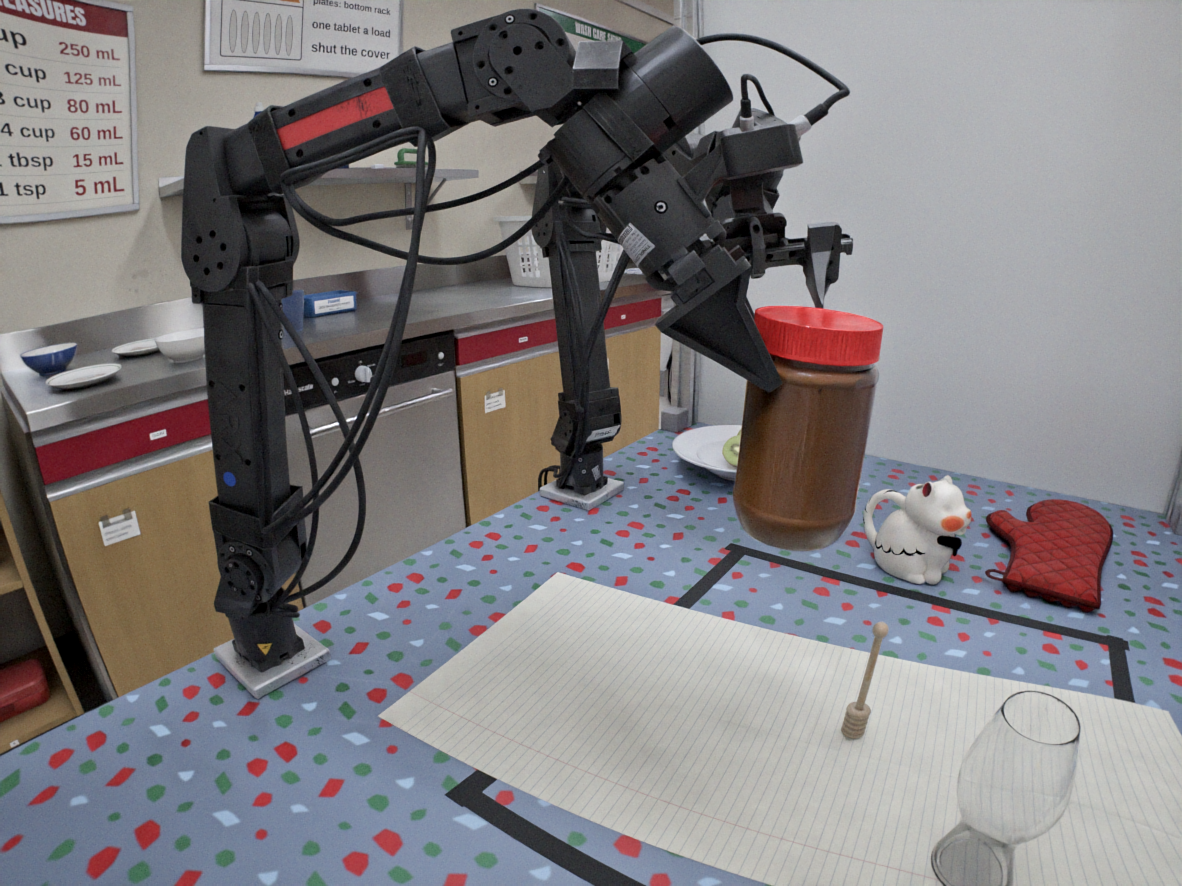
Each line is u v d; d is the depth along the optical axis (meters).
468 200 0.441
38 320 1.394
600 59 0.357
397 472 1.800
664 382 2.944
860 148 0.965
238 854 0.348
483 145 2.636
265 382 0.441
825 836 0.380
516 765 0.460
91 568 1.110
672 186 0.386
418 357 1.785
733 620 0.646
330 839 0.375
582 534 0.834
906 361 1.012
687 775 0.449
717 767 0.455
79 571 1.087
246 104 1.775
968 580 0.686
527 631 0.633
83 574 1.095
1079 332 0.830
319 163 0.380
